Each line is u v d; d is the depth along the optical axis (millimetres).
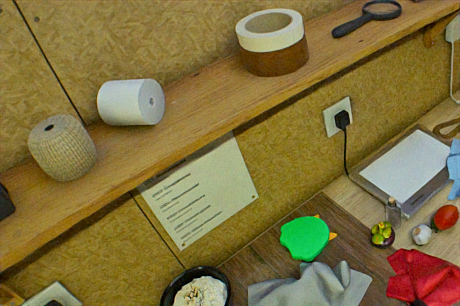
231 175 845
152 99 558
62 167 453
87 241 633
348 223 1030
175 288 806
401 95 1224
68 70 510
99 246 656
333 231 1010
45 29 463
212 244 884
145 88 537
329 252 964
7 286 521
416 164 1167
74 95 530
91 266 656
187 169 750
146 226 725
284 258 945
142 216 710
